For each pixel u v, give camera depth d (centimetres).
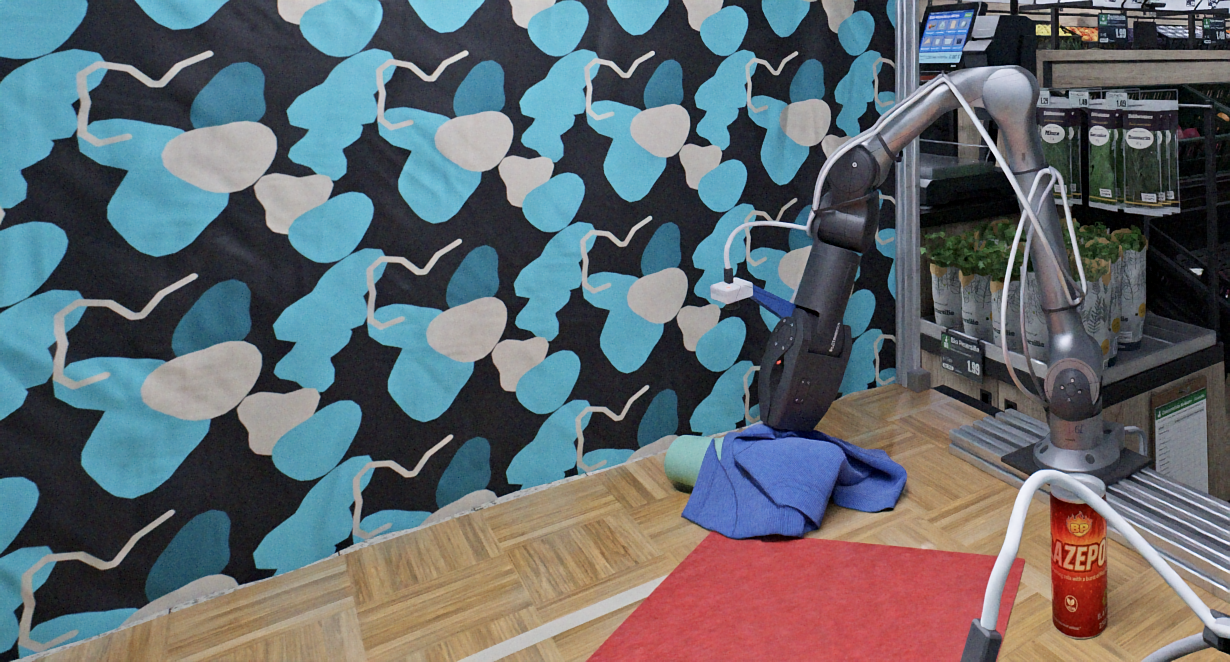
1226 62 356.5
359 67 100.2
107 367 87.0
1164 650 38.7
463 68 107.0
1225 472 225.4
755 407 128.6
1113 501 98.4
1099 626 80.2
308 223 96.4
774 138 133.7
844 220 111.4
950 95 112.1
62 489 85.3
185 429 90.2
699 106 126.2
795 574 90.0
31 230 84.7
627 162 118.8
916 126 112.3
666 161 122.2
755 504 98.6
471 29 107.8
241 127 93.9
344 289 98.2
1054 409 103.1
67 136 86.4
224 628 85.6
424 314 103.2
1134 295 229.3
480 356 106.7
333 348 97.3
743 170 129.6
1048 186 106.0
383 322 101.2
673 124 123.2
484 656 79.4
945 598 85.6
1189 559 88.2
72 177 86.4
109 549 86.6
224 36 93.3
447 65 105.9
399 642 82.0
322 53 98.1
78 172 86.7
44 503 84.7
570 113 115.1
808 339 105.4
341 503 97.6
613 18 118.9
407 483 101.5
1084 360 103.9
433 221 104.2
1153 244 256.5
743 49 130.8
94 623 86.0
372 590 90.0
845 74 142.1
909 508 103.3
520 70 111.6
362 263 99.7
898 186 145.3
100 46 88.0
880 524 99.8
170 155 90.2
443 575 92.0
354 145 99.5
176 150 90.5
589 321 114.8
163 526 89.0
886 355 143.5
